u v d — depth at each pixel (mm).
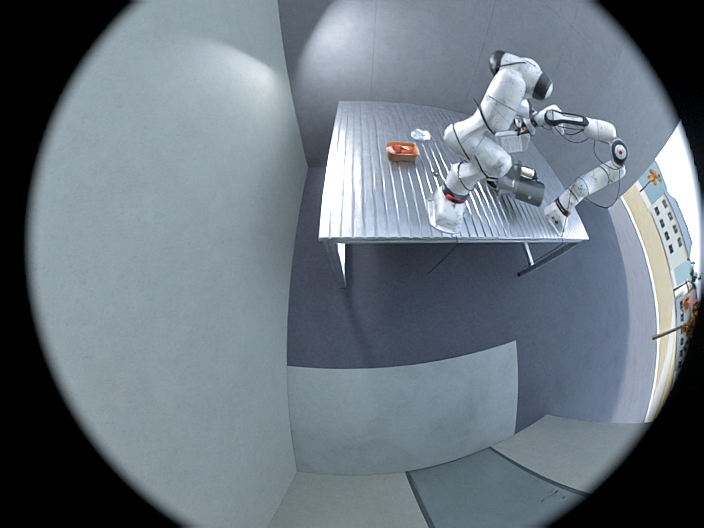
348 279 1616
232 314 722
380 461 895
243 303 831
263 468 474
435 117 1247
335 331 1422
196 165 489
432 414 1104
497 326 1433
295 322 1436
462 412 1090
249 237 934
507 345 1340
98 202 131
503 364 1261
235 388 597
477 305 1528
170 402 239
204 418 340
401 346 1381
